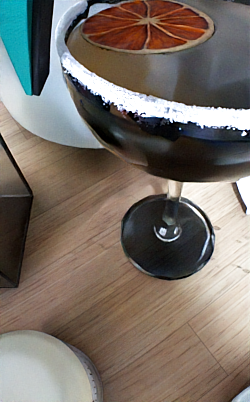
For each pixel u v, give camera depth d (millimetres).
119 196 228
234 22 96
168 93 73
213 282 186
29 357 113
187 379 155
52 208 226
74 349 137
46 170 248
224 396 147
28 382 107
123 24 96
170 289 185
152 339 170
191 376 156
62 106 196
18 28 55
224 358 159
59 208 225
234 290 182
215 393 148
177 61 81
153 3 107
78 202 227
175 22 95
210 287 184
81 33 94
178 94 73
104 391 155
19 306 186
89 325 177
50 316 181
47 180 241
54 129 219
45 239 211
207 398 147
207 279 187
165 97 72
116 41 89
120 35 91
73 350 128
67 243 208
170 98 72
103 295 186
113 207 222
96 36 92
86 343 171
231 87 73
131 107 63
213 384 151
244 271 188
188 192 225
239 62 80
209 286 184
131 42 88
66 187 236
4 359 112
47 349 117
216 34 90
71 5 135
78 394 107
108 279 192
